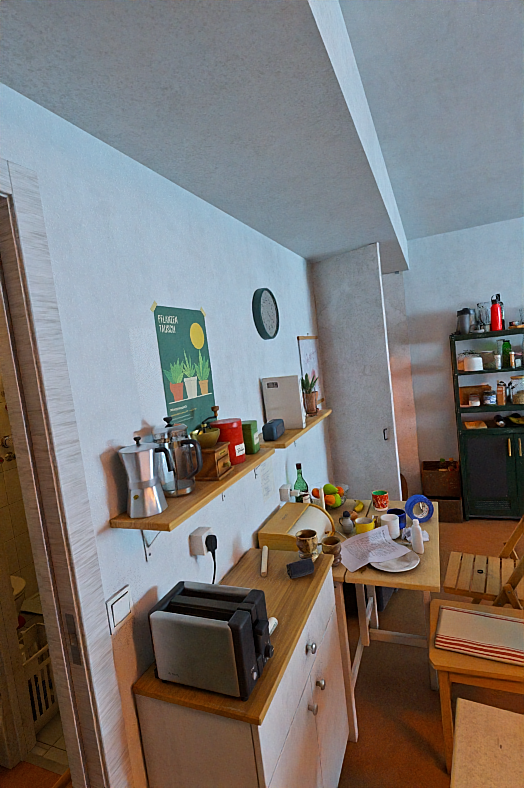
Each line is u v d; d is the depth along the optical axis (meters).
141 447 1.003
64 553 0.892
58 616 0.909
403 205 2.756
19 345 0.865
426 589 1.479
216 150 1.208
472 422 3.631
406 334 3.807
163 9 0.708
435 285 3.732
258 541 1.788
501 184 2.572
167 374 1.271
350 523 1.940
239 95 0.966
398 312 3.810
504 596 1.787
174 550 1.241
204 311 1.513
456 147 1.978
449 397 3.804
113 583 1.008
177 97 0.947
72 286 0.962
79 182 1.006
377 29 1.167
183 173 1.330
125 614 1.022
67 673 0.921
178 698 0.971
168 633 0.982
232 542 1.574
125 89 0.899
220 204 1.635
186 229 1.442
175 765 1.010
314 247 2.519
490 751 0.948
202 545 1.301
